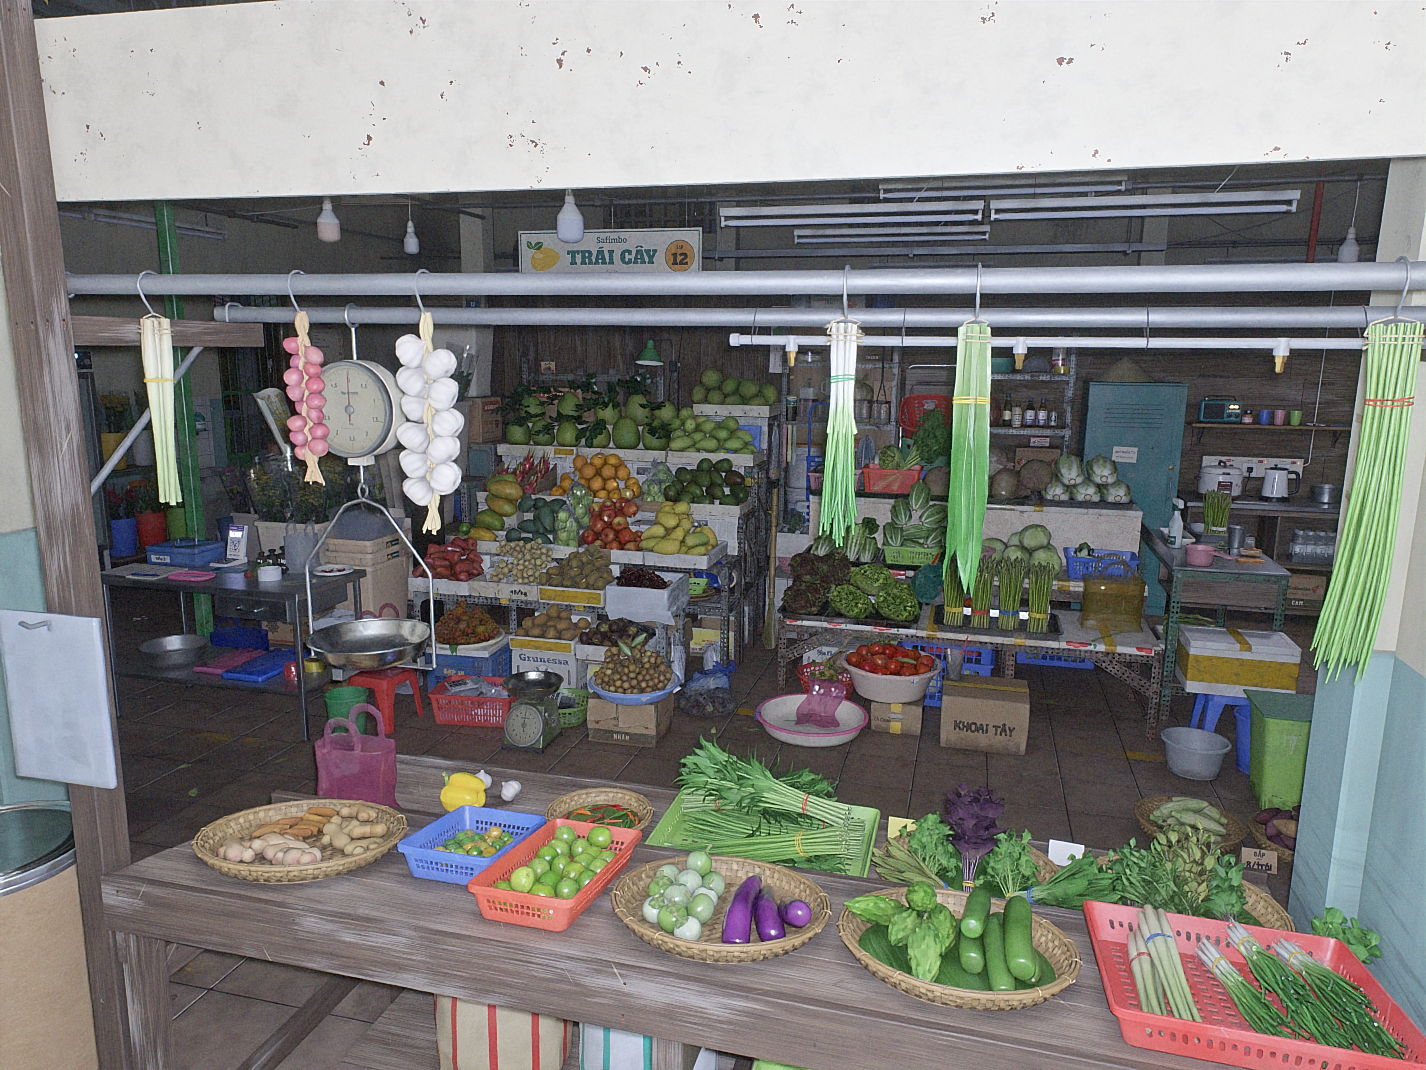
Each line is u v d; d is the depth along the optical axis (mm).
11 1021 2092
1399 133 1096
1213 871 1916
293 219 9743
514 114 1359
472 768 2503
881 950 1583
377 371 1921
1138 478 6488
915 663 4530
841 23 1226
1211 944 1594
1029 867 1948
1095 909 1690
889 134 1235
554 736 4391
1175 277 1179
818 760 4226
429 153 1403
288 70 1437
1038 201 4325
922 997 1428
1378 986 1448
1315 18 1097
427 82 1384
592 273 1379
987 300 6972
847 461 1327
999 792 3946
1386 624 1709
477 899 1622
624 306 7690
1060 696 5049
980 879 1985
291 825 1995
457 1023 2191
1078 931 1710
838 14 1225
